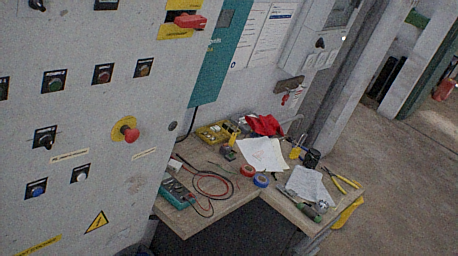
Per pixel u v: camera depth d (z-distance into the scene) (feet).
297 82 7.945
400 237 10.808
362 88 11.854
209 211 4.958
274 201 5.534
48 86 2.701
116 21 2.840
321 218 5.551
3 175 2.857
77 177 3.409
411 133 16.699
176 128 4.135
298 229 5.512
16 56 2.439
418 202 12.531
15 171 2.916
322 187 6.135
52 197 3.350
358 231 10.434
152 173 4.270
